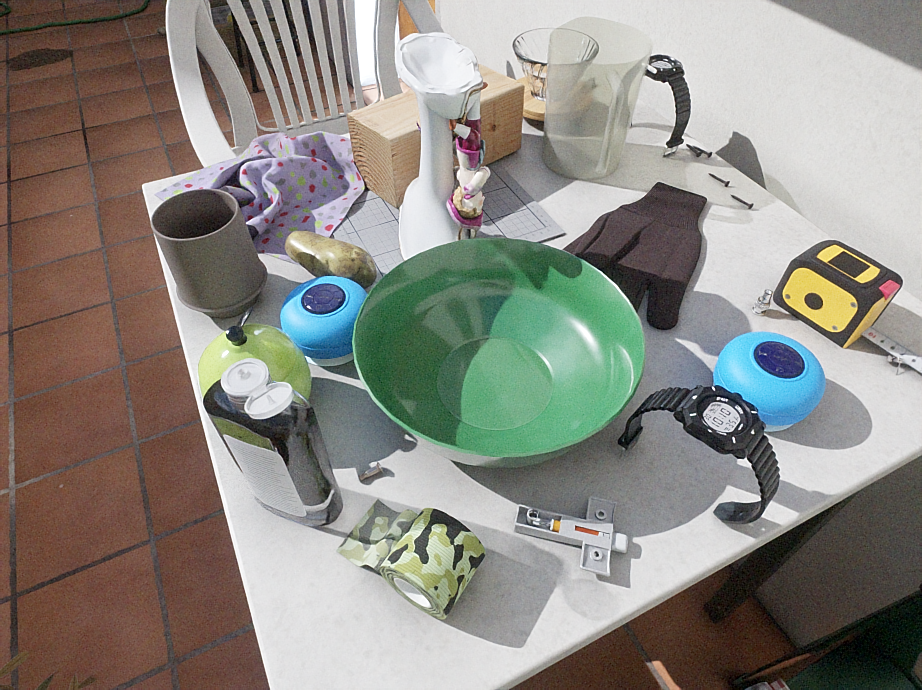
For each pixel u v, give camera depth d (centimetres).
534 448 48.9
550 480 49.4
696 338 59.5
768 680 96.6
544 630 41.9
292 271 66.0
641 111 88.2
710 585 114.9
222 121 226.8
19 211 191.1
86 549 119.7
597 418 49.5
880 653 69.7
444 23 150.5
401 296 56.2
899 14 59.5
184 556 118.8
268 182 69.9
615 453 51.1
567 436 49.3
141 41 272.5
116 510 125.1
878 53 62.4
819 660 71.0
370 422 53.2
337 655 40.9
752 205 72.7
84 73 252.4
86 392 144.8
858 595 90.2
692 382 55.9
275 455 38.7
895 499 78.7
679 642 108.3
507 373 55.9
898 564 81.8
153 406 142.1
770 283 64.5
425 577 38.9
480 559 41.9
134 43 271.2
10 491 128.1
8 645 108.3
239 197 67.9
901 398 54.7
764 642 108.3
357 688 39.6
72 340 155.7
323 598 43.4
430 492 48.8
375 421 53.2
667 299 61.7
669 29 86.3
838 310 57.1
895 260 68.1
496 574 44.5
